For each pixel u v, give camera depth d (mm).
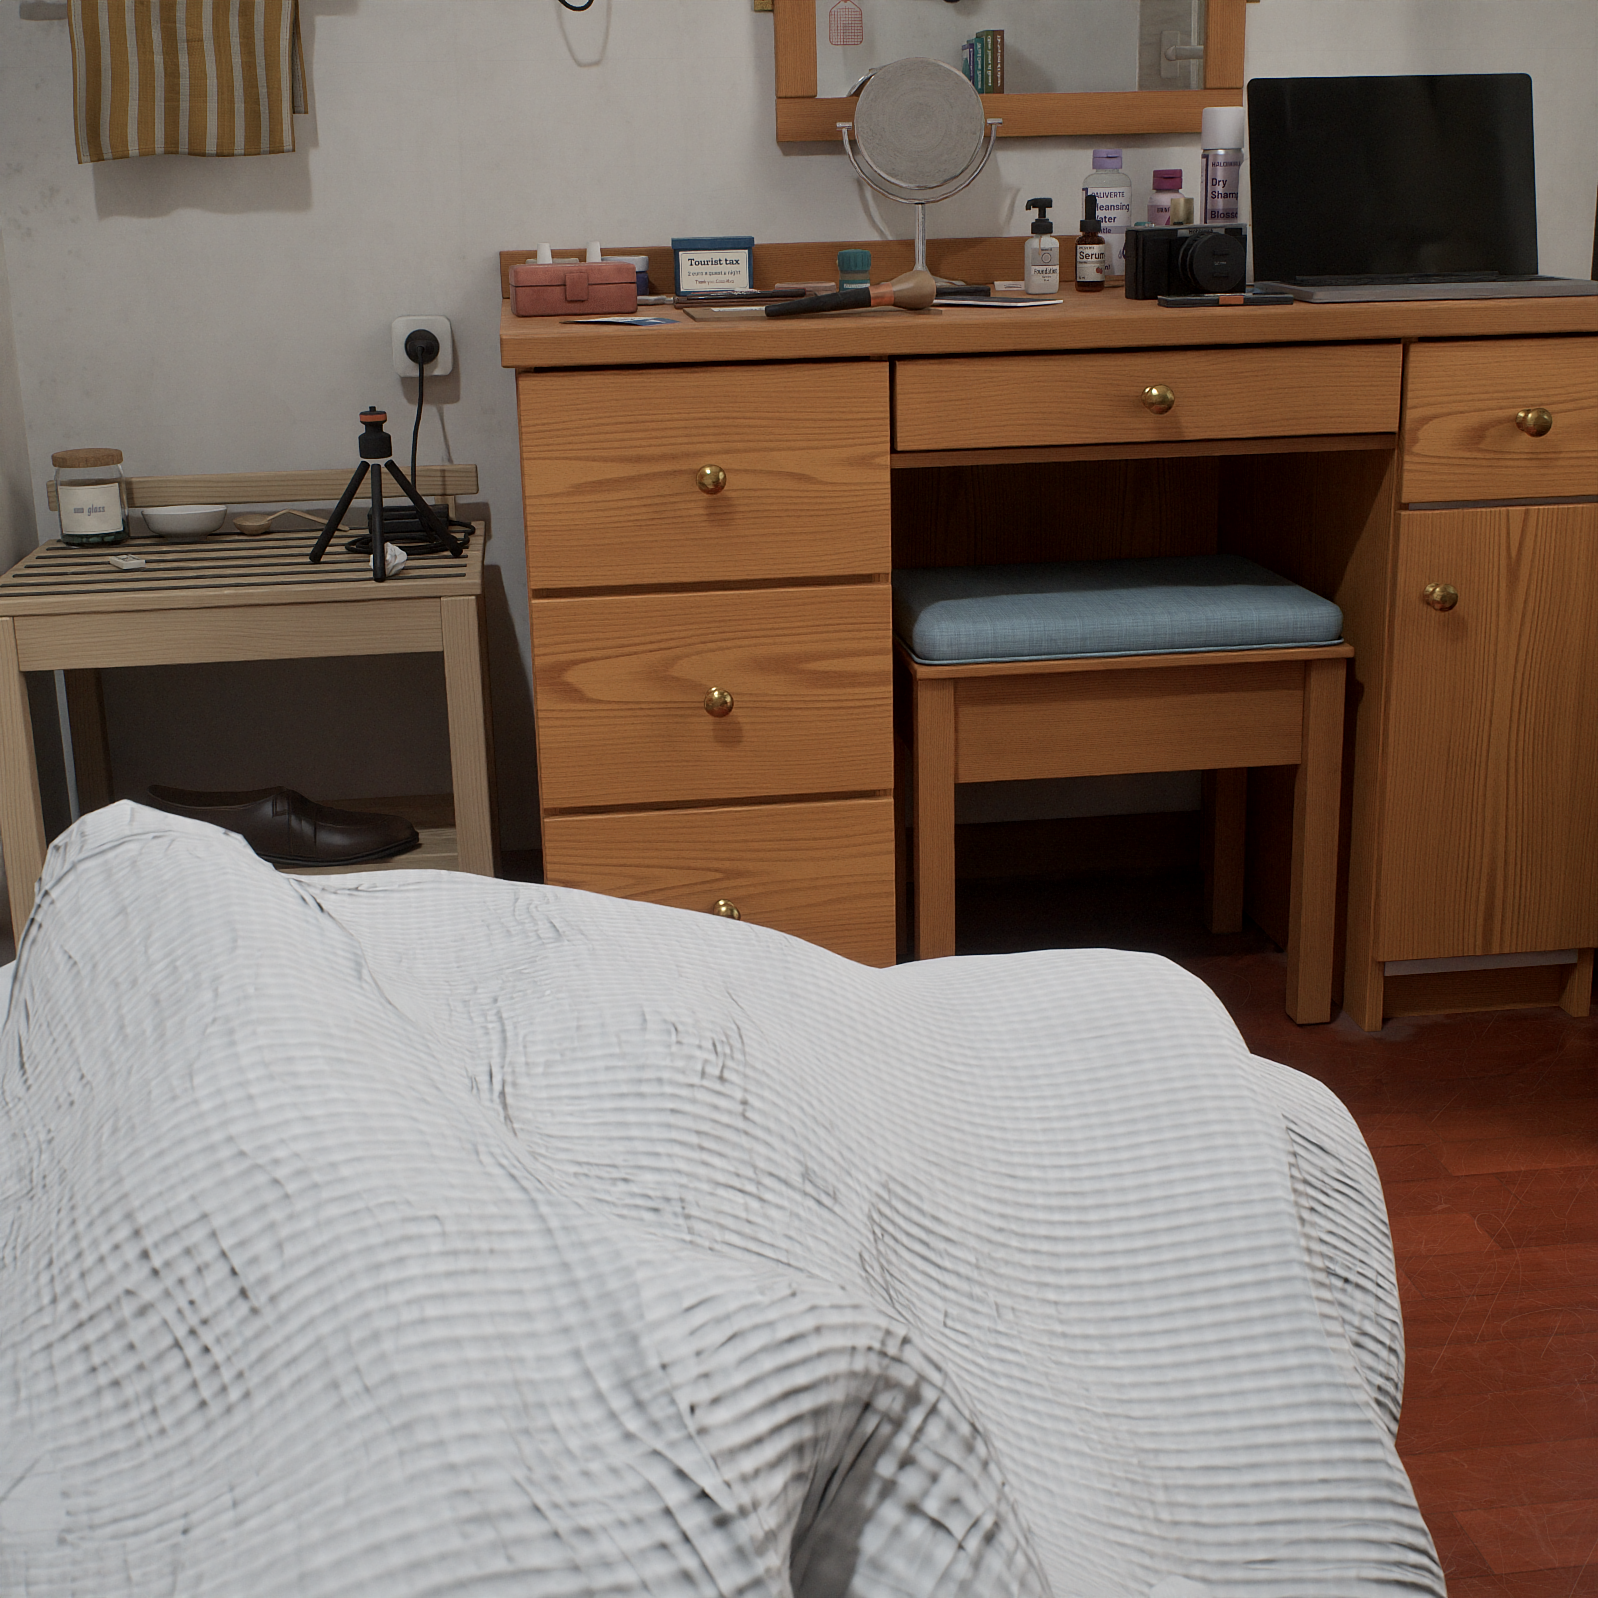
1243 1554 592
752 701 2117
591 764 2113
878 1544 428
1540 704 2220
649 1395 412
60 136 2486
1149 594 2256
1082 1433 602
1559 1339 1707
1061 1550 554
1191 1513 597
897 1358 436
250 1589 385
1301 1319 640
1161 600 2233
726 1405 412
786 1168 606
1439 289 2138
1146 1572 573
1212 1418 619
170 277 2541
